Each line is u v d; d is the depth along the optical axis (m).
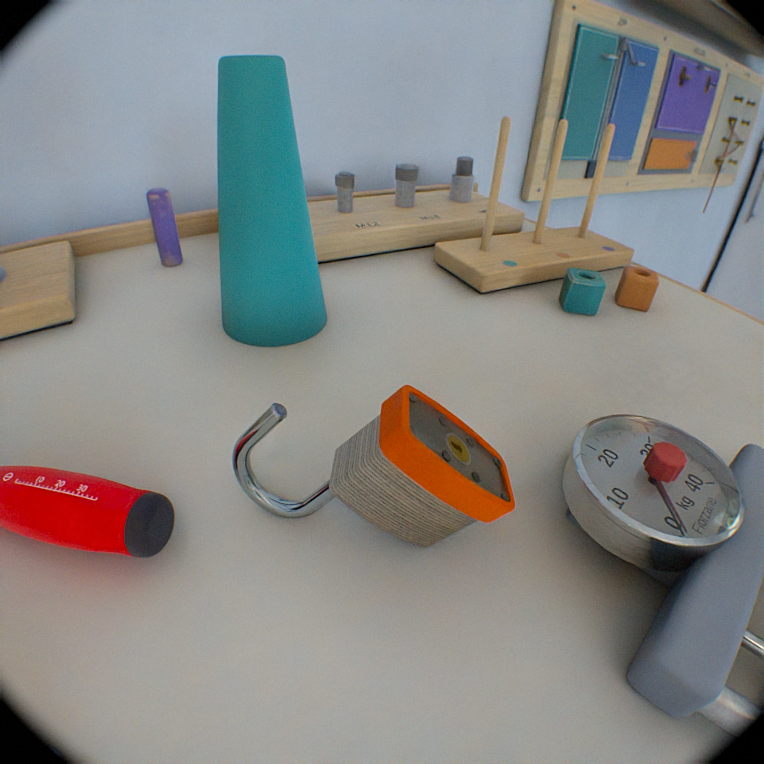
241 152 0.221
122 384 0.240
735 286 1.281
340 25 0.431
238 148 0.220
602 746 0.113
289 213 0.244
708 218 1.139
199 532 0.168
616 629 0.144
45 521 0.142
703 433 0.230
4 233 0.370
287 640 0.138
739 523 0.142
